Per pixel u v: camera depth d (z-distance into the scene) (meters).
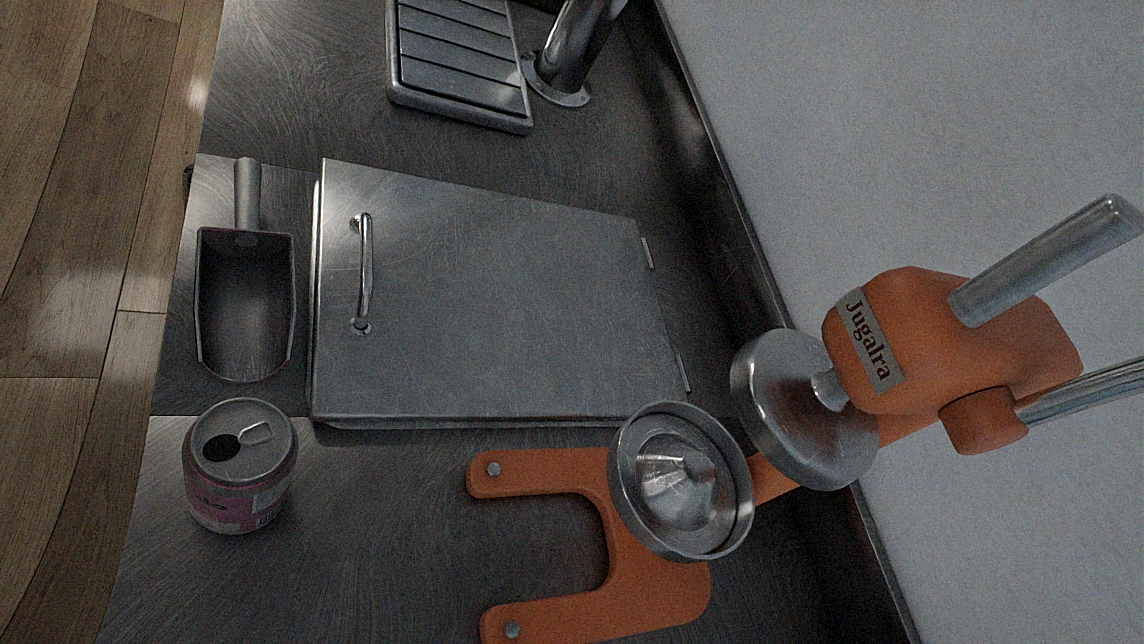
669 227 0.888
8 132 1.444
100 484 1.163
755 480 0.468
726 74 0.904
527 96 0.852
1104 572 0.466
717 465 0.465
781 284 0.776
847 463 0.318
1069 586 0.482
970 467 0.555
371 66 0.772
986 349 0.267
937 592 0.571
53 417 1.187
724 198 0.858
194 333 0.504
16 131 1.452
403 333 0.574
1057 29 0.522
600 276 0.740
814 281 0.730
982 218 0.564
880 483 0.634
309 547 0.462
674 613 0.554
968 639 0.543
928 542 0.584
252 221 0.538
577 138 0.897
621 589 0.542
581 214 0.784
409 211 0.655
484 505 0.543
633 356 0.696
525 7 1.023
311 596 0.446
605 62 1.050
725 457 0.474
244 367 0.507
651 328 0.734
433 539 0.508
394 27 0.796
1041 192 0.520
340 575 0.462
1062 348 0.306
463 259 0.654
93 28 1.689
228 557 0.434
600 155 0.902
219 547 0.435
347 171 0.644
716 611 0.595
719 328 0.821
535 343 0.640
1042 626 0.496
